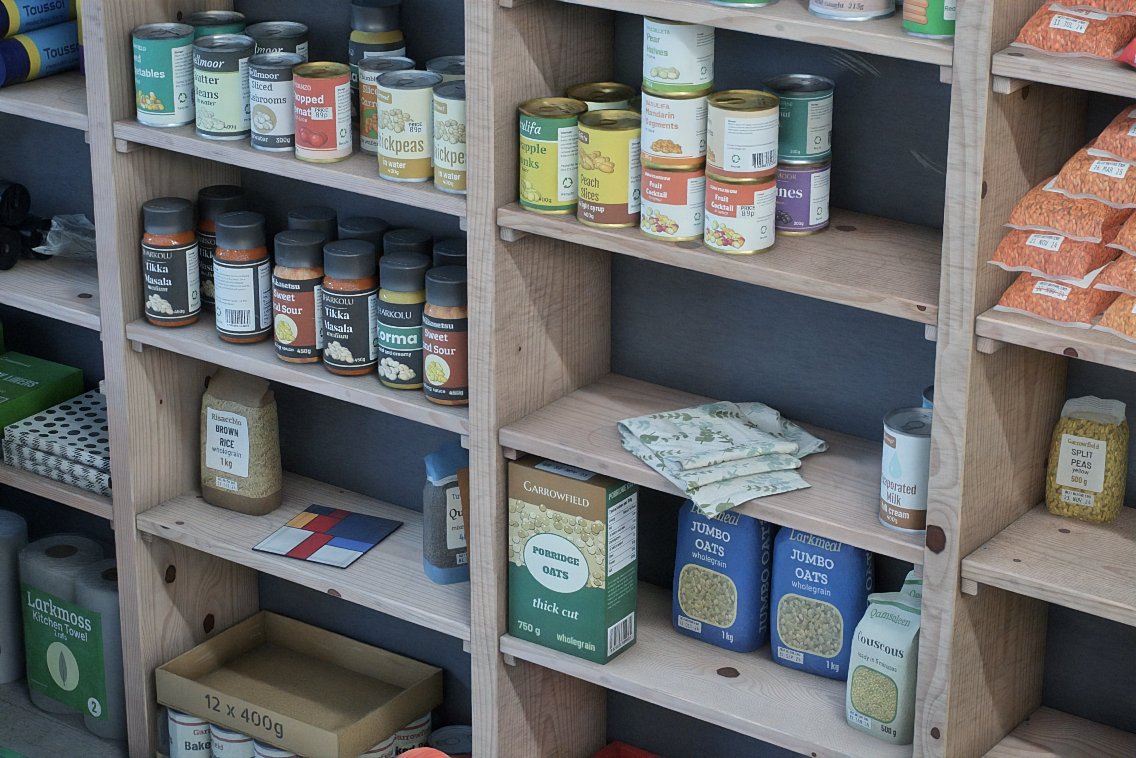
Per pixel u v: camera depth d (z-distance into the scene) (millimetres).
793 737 2828
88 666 3546
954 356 2561
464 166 2892
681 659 2992
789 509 2746
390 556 3246
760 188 2689
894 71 2771
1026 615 2806
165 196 3278
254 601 3597
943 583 2647
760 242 2711
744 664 2981
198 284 3254
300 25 3175
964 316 2541
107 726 3566
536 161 2820
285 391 3456
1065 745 2809
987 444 2628
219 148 3078
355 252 3050
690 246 2734
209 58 3067
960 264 2526
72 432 3478
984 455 2628
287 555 3240
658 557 3161
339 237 3149
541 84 2876
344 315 3064
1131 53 2392
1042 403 2718
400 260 3023
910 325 2853
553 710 3179
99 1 3119
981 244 2517
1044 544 2668
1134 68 2394
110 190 3205
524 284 2933
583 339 3055
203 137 3108
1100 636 2826
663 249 2738
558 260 2977
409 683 3457
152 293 3235
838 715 2870
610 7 2687
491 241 2868
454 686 3431
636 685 2940
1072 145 2639
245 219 3163
